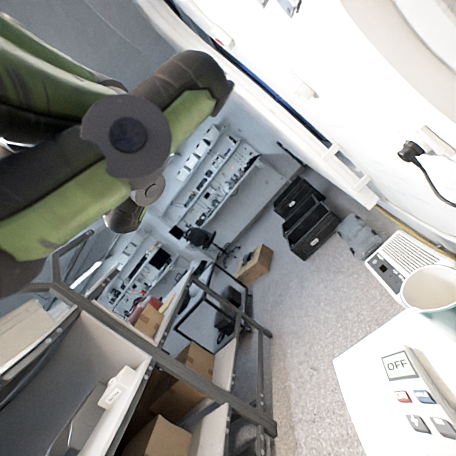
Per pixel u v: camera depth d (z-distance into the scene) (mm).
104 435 1074
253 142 5443
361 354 465
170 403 1726
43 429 1658
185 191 6013
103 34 2459
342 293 1921
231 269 4994
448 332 337
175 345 4757
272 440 1542
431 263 868
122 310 7610
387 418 377
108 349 1379
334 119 862
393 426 370
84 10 2235
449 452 324
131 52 2933
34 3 2010
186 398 1700
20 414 1616
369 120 605
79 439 1272
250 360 2352
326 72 549
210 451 1300
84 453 1174
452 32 338
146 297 2185
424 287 382
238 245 5853
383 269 1045
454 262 827
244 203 5959
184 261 6729
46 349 1153
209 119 5371
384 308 1501
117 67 2902
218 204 5238
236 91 1358
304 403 1518
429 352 382
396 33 360
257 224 5658
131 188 57
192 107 52
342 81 526
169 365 1420
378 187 1365
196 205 6043
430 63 369
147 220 6238
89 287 7438
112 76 2937
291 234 3036
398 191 1035
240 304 3020
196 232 5126
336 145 1182
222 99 57
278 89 1151
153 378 2057
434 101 382
